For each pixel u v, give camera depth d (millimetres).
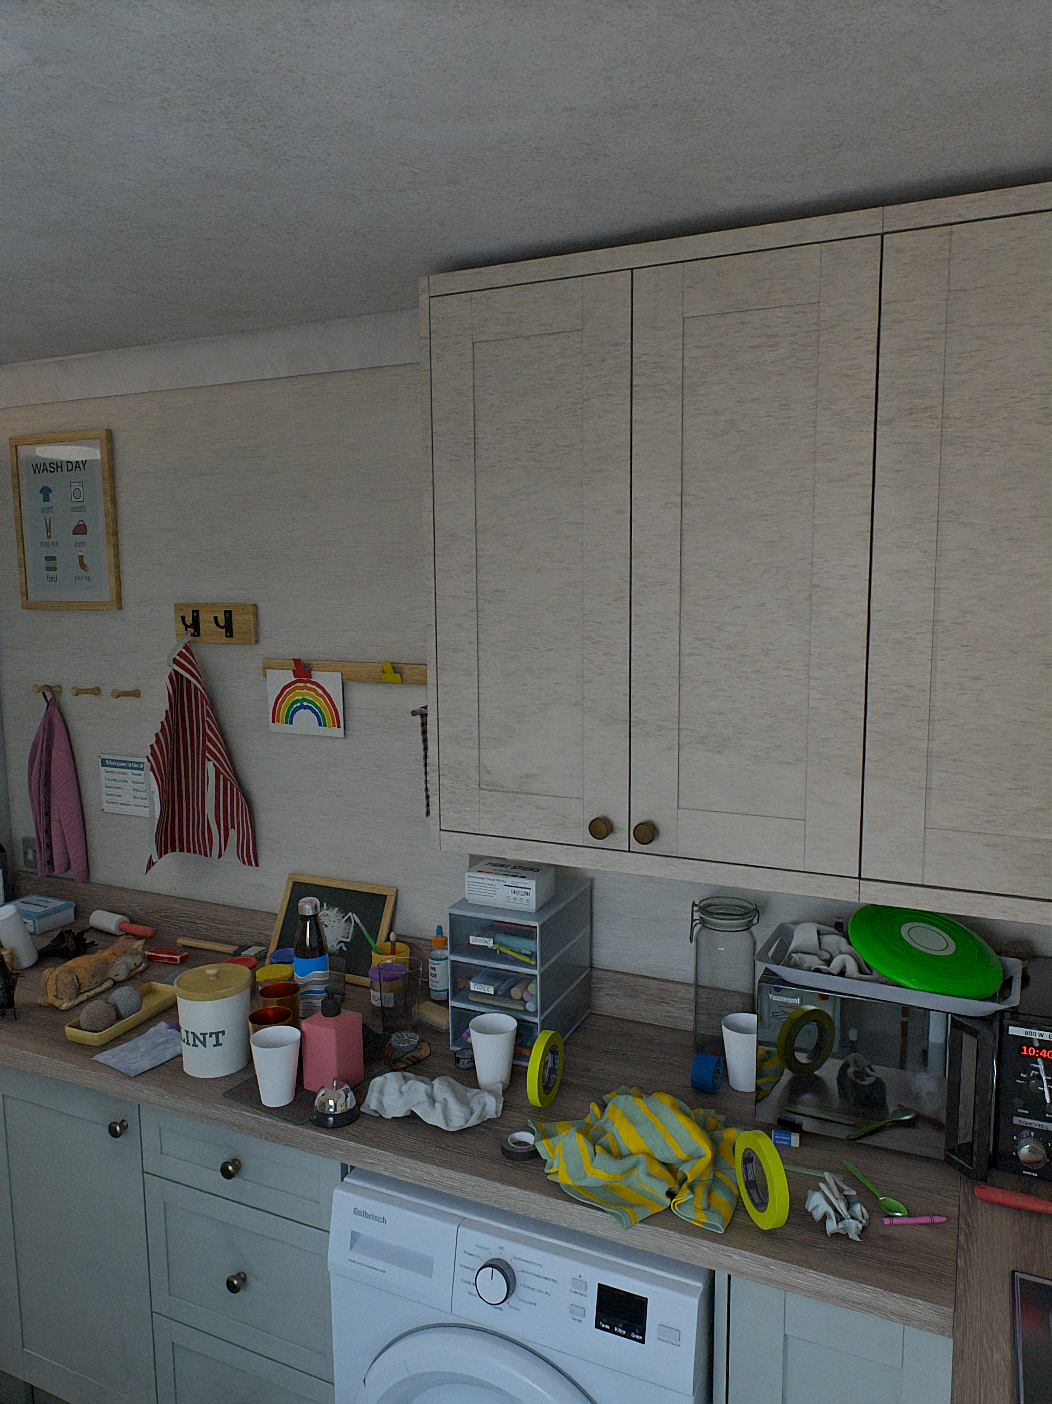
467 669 1716
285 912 2328
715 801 1563
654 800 1601
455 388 1661
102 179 1309
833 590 1446
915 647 1409
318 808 2315
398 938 2239
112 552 2462
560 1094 1732
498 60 1012
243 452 2283
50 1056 1883
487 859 1946
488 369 1637
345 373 2144
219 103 1100
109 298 1873
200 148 1216
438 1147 1575
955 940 1574
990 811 1398
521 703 1685
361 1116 1667
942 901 1436
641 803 1611
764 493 1475
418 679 2140
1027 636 1352
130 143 1200
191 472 2353
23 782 2728
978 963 1528
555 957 1858
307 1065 1740
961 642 1387
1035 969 1622
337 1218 1574
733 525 1499
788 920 1881
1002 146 1229
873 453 1405
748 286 1445
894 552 1406
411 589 2139
